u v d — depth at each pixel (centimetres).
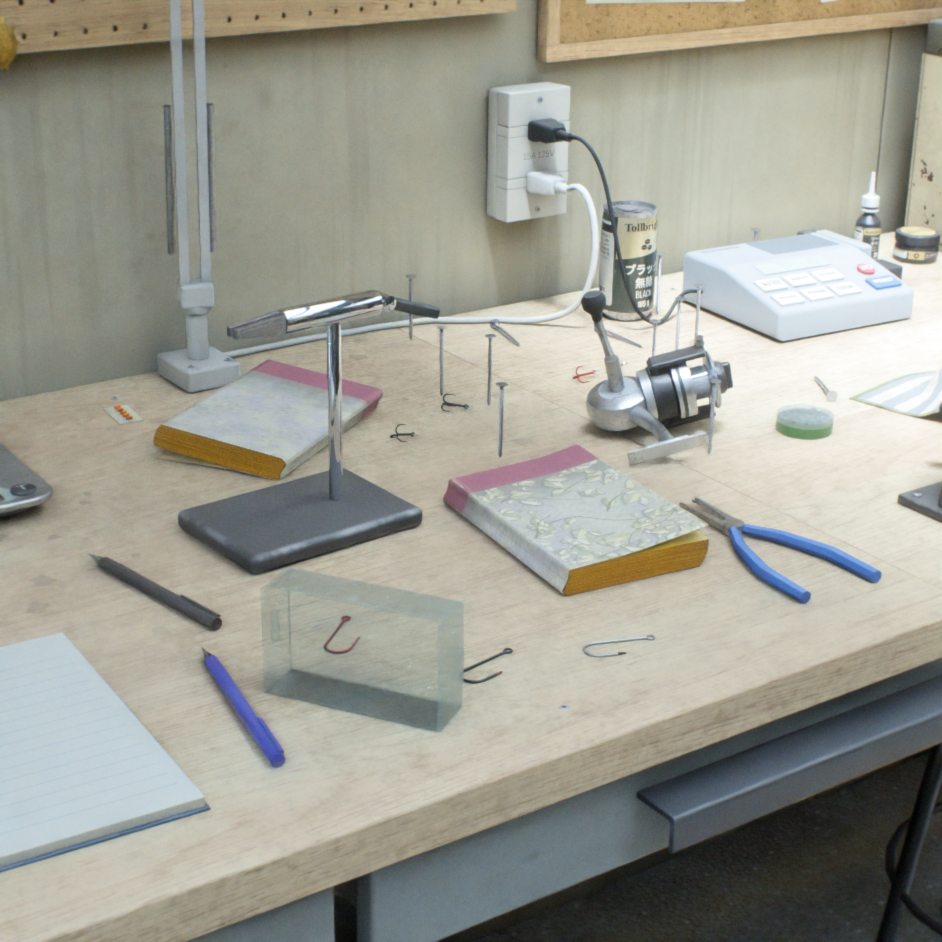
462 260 170.4
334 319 119.9
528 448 138.9
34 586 115.3
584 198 162.0
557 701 102.4
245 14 146.9
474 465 135.5
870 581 117.7
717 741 104.2
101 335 151.4
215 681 103.3
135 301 152.2
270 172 155.6
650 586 116.5
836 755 108.9
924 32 196.1
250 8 146.9
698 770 106.8
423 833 93.0
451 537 123.3
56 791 91.6
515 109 163.7
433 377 154.1
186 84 148.5
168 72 147.2
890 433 143.0
